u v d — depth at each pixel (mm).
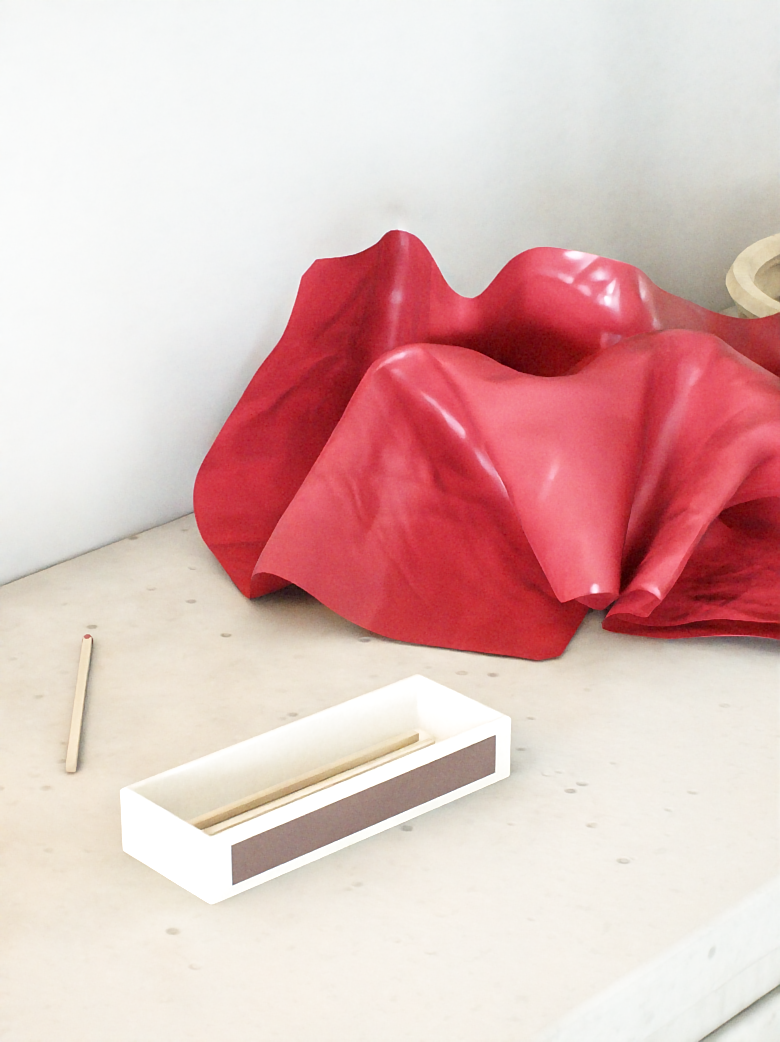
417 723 888
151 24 998
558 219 1220
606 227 1250
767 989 990
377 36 1095
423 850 817
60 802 845
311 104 1076
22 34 952
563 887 796
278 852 798
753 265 1175
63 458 1021
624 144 1244
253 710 908
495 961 757
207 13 1018
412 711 885
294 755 852
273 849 796
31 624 974
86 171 992
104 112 991
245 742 837
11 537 1011
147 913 781
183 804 825
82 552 1042
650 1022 760
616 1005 743
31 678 931
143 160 1013
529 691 922
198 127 1031
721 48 1284
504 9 1153
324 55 1074
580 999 738
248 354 1085
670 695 920
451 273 1172
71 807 842
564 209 1222
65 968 752
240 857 787
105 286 1015
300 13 1057
